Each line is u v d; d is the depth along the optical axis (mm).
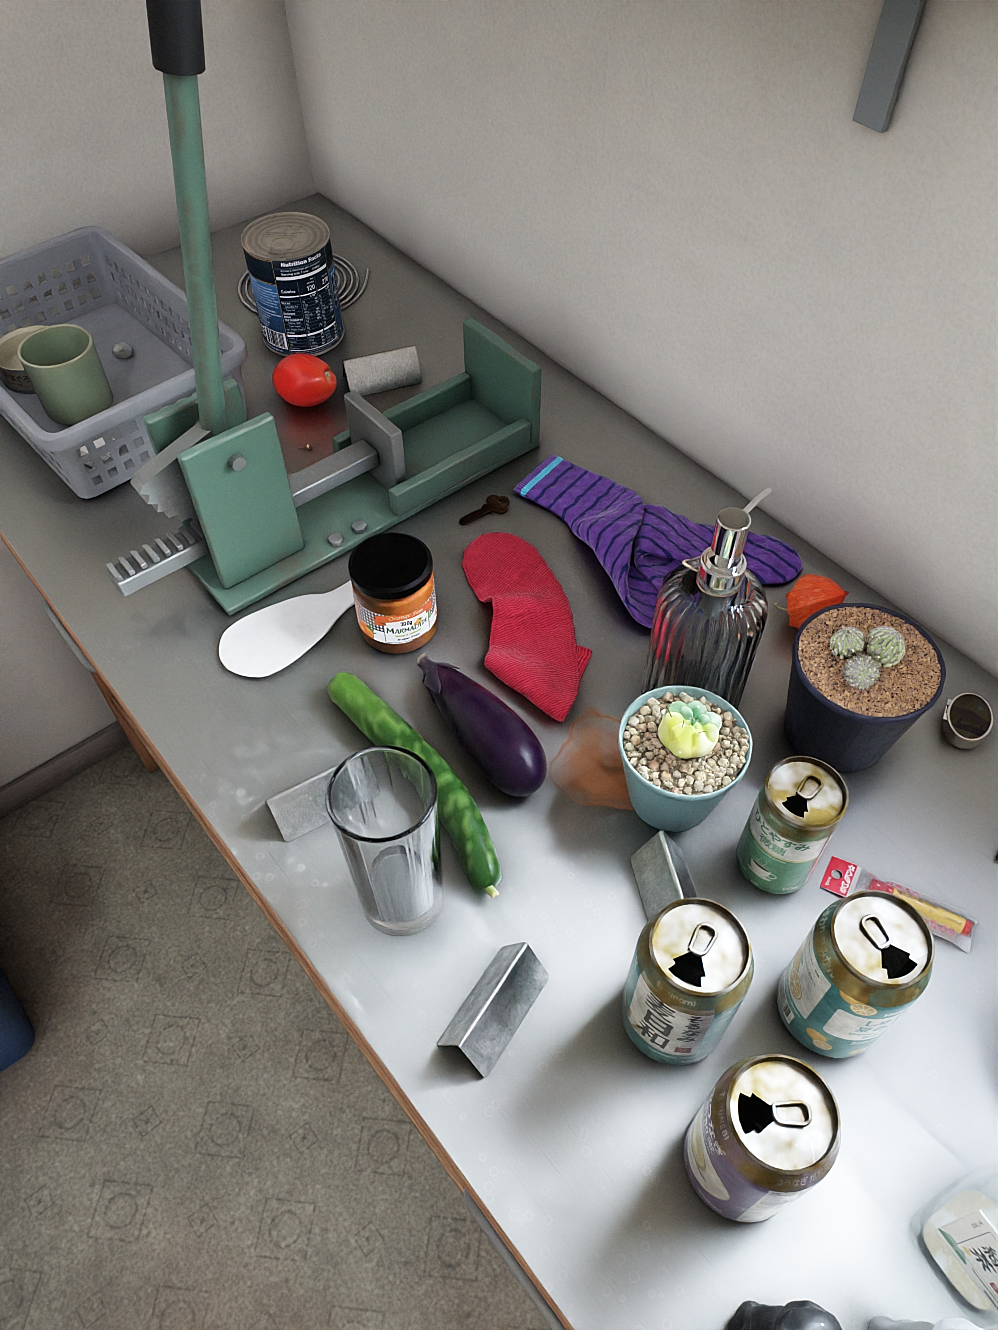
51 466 933
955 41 575
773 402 835
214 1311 1206
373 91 1058
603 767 741
